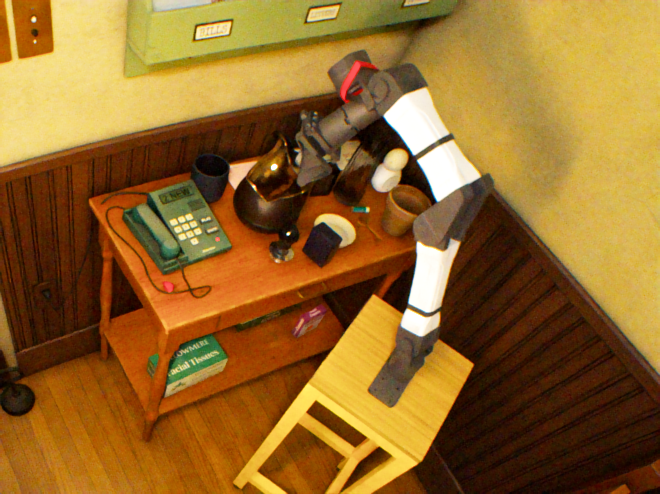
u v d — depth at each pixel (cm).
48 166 115.4
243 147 135.2
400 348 107.5
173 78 108.7
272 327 182.8
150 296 118.5
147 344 177.3
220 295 119.8
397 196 126.9
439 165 80.1
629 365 105.6
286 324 183.7
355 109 87.1
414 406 114.1
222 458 187.5
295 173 101.2
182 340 129.9
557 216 109.2
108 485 181.7
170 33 89.1
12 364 186.7
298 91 125.4
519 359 131.6
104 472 183.3
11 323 164.2
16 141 107.8
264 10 91.6
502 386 140.0
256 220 120.9
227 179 134.3
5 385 192.0
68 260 148.8
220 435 190.6
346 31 102.8
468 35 110.5
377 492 186.0
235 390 197.6
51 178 119.7
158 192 121.7
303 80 122.6
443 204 81.3
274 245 125.1
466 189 78.0
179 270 121.8
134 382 171.8
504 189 118.0
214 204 130.5
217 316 119.9
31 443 185.7
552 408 127.5
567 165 103.3
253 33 95.3
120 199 129.3
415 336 103.2
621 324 105.5
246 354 178.1
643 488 102.4
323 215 129.0
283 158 100.4
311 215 131.4
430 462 179.2
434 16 107.9
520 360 131.5
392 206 122.5
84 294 166.5
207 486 183.4
